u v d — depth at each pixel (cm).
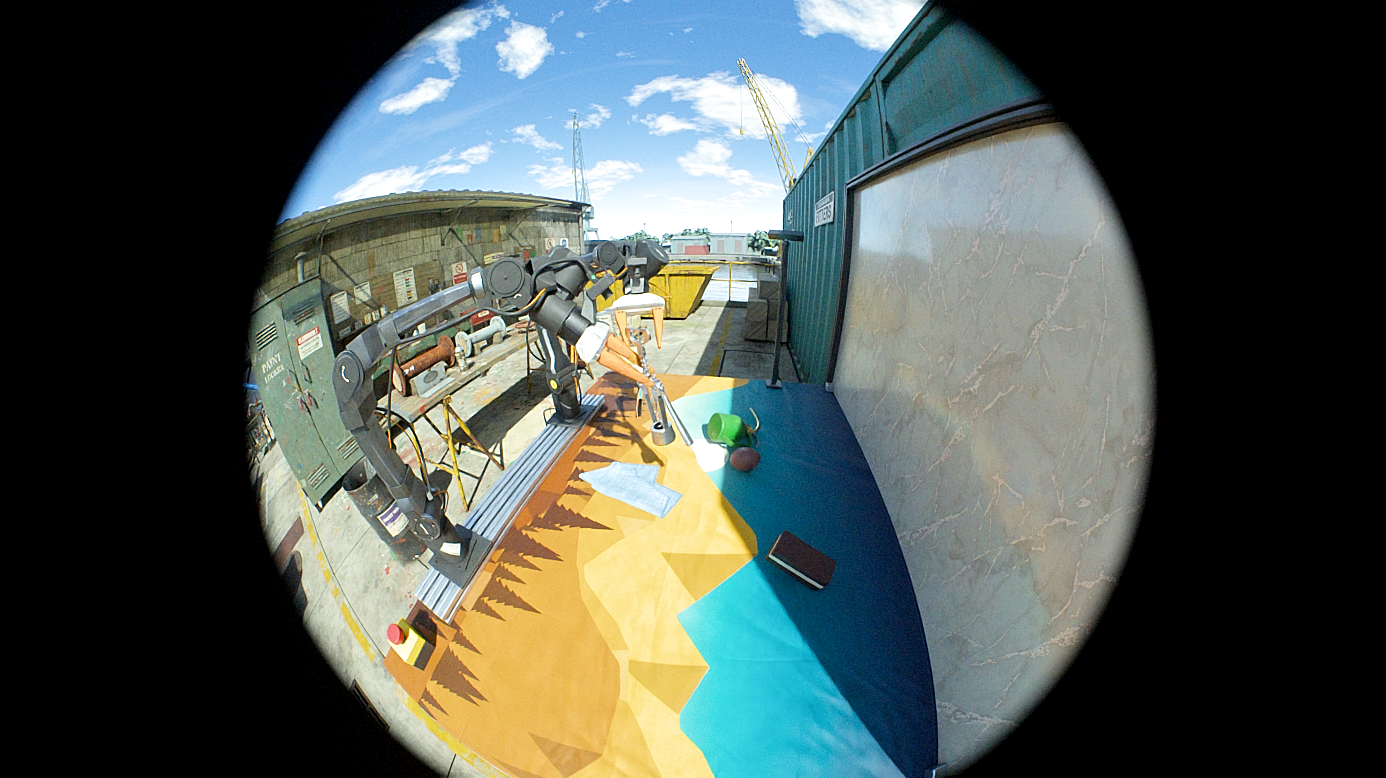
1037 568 11.9
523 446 198.5
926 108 37.9
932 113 37.1
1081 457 9.7
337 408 109.5
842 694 23.0
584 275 35.4
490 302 29.1
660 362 347.4
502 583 38.5
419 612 25.6
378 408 27.5
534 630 32.0
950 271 35.3
